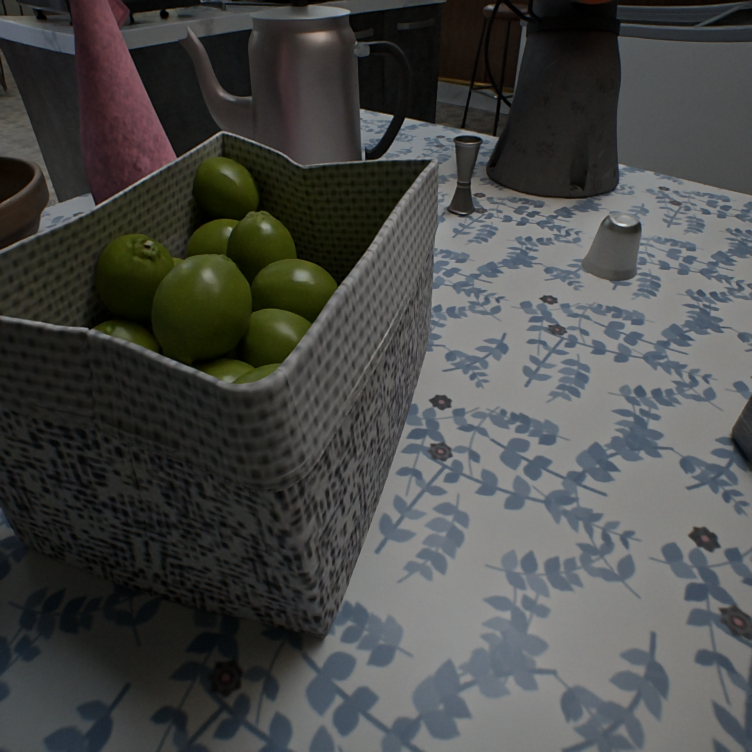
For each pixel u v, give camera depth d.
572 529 0.408
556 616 0.356
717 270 0.714
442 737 0.302
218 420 0.236
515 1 3.646
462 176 0.831
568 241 0.783
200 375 0.229
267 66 0.830
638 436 0.482
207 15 1.733
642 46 1.610
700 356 0.570
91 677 0.328
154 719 0.310
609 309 0.642
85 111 0.575
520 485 0.441
